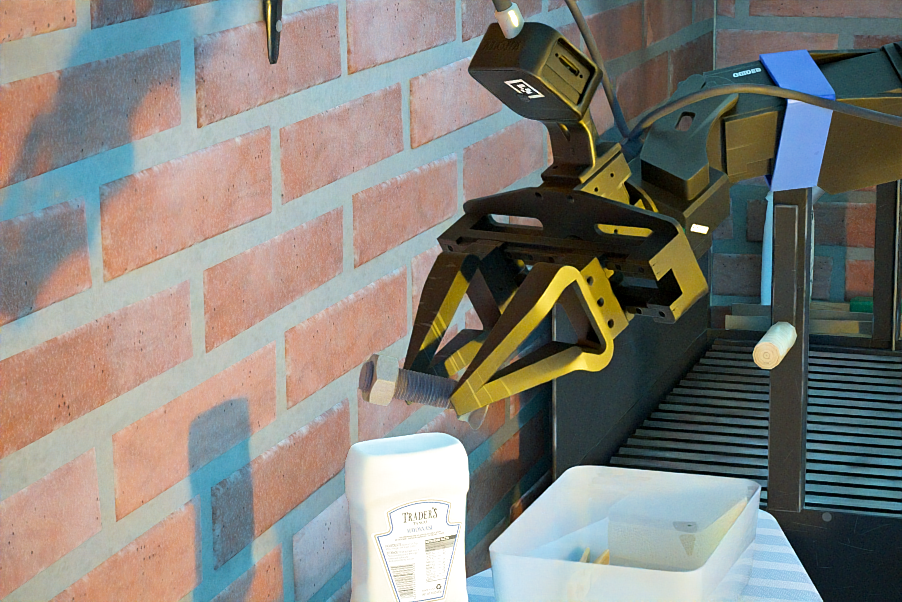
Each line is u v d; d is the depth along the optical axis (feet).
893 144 3.568
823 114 3.473
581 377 6.761
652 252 3.167
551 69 3.236
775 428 6.255
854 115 3.408
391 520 4.127
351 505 4.154
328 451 5.224
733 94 3.476
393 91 5.530
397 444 4.184
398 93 5.566
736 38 9.202
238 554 4.775
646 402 7.626
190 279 4.461
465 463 4.173
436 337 3.316
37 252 3.836
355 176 5.320
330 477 5.248
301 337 5.027
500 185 6.443
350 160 5.271
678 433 7.254
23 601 3.879
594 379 6.915
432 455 4.129
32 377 3.856
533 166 6.764
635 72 7.936
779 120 3.481
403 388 3.219
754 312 8.797
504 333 3.179
